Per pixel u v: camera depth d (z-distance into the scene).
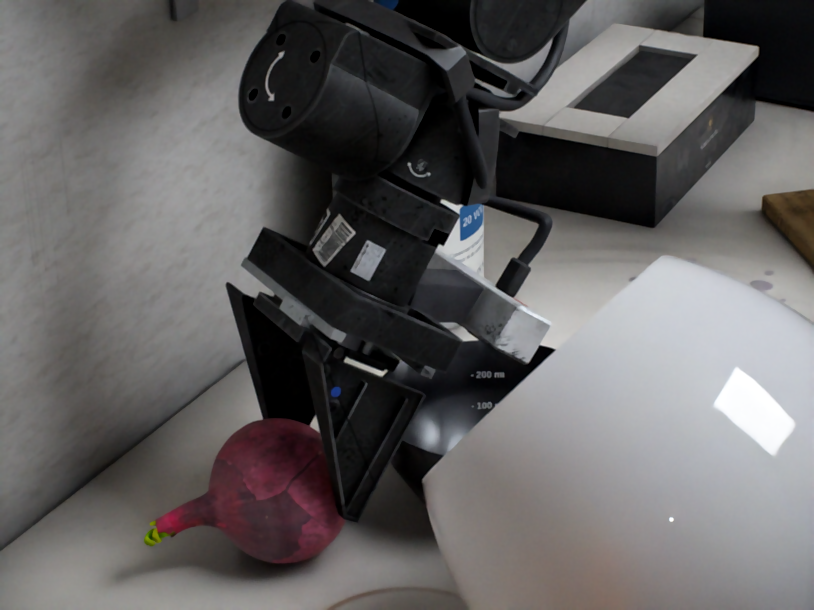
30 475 0.984
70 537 0.979
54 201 0.952
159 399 1.076
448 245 1.135
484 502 0.748
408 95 0.863
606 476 0.718
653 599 0.712
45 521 0.992
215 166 1.073
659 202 1.286
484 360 1.039
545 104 1.327
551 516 0.727
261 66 0.865
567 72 1.382
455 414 1.040
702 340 0.738
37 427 0.981
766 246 1.261
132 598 0.931
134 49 0.981
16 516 0.981
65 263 0.971
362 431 0.914
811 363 0.747
